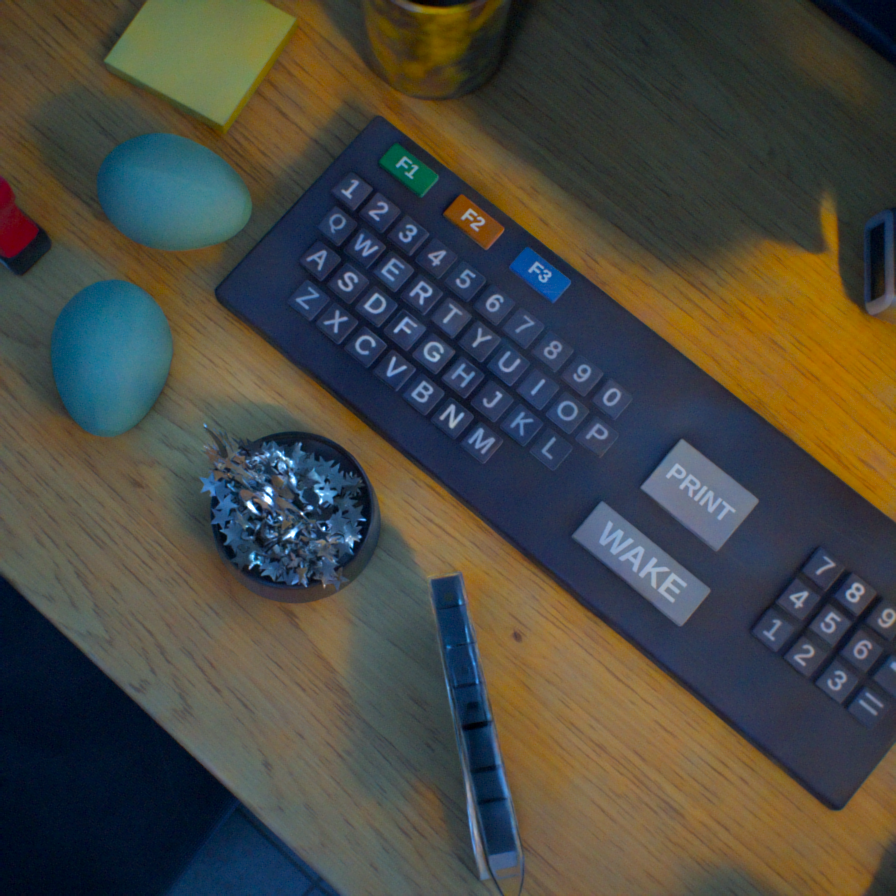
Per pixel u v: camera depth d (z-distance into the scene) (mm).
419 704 705
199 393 740
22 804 960
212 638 710
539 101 785
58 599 713
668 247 767
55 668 982
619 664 713
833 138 784
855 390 750
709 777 700
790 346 755
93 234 760
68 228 760
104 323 686
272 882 1393
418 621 715
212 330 749
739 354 753
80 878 950
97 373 685
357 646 711
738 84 791
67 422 735
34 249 739
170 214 710
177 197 708
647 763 701
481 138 779
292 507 628
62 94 779
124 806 962
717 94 789
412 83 763
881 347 756
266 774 695
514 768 699
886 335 758
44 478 728
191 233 720
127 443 733
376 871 686
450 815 693
